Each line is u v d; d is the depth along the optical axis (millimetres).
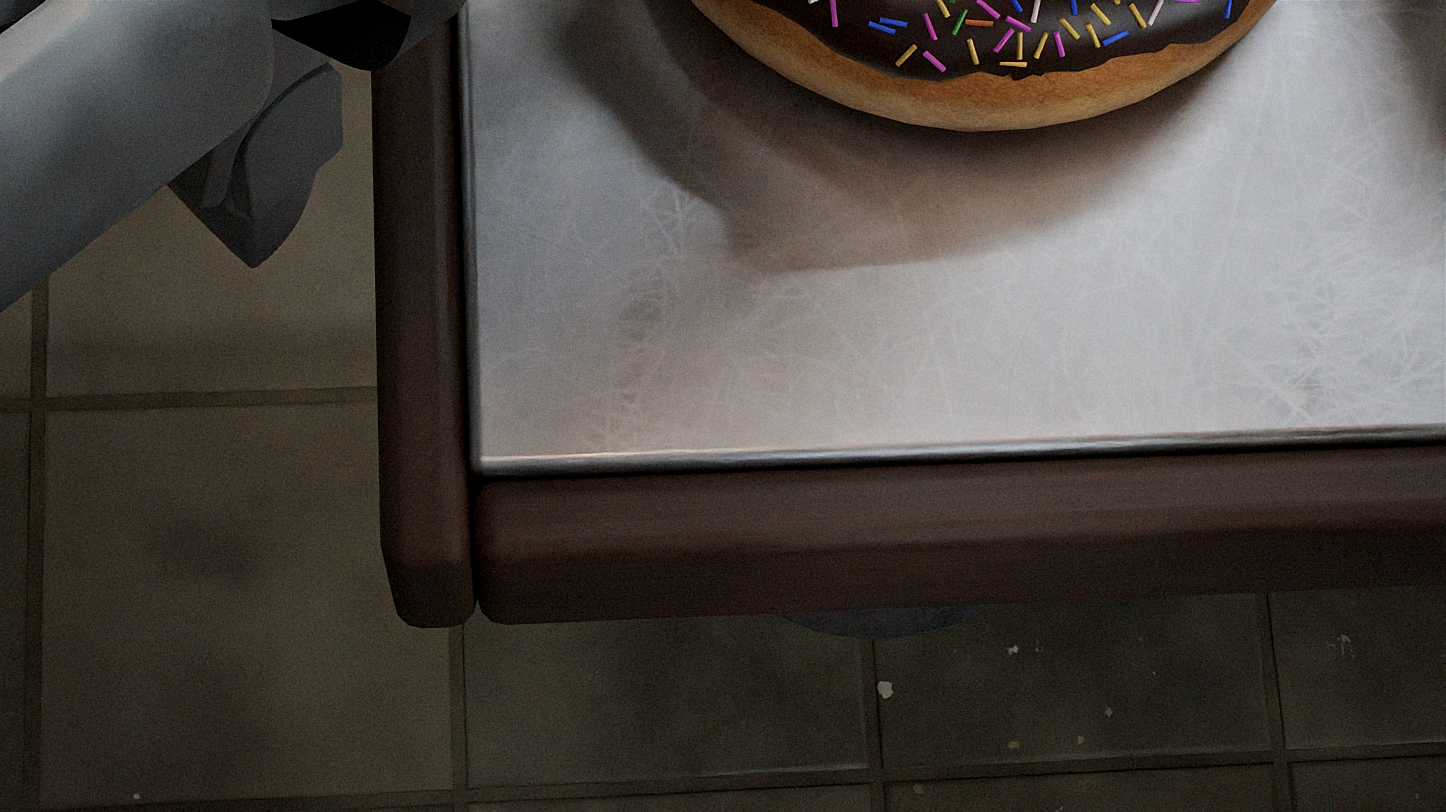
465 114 357
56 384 1284
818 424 348
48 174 204
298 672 1253
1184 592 386
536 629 1269
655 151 358
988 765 1271
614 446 345
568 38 361
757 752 1261
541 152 356
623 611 375
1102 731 1278
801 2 334
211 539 1268
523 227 353
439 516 341
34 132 201
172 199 1316
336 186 1325
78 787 1229
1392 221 364
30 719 1238
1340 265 361
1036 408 352
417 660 1260
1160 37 339
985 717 1275
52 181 205
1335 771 1283
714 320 351
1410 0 374
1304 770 1281
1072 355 354
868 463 351
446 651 1263
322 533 1274
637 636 1272
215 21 209
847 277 355
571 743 1254
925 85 340
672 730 1260
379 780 1242
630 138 358
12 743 1232
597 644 1269
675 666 1269
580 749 1254
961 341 354
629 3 364
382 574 1271
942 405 351
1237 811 1272
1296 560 370
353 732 1247
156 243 1309
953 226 358
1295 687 1293
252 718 1245
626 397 347
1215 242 361
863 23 333
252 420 1287
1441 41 373
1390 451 356
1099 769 1275
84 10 200
